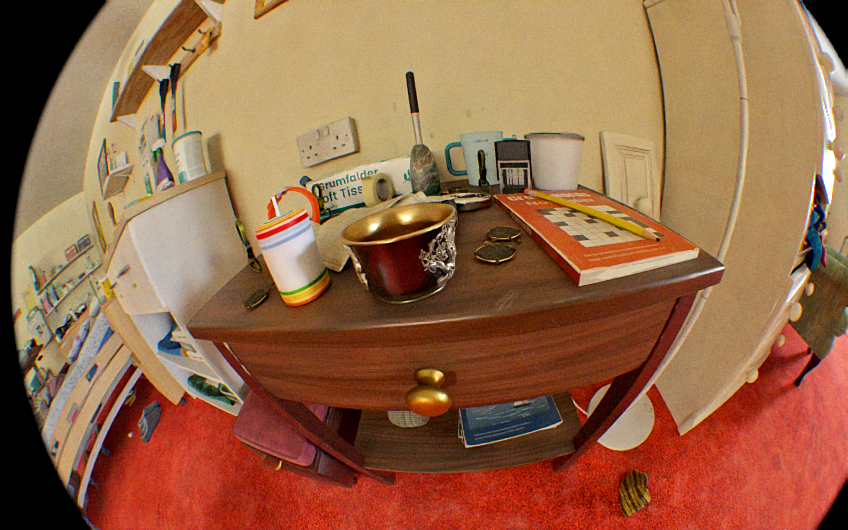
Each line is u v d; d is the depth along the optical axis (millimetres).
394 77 381
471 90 405
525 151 268
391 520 359
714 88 158
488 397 183
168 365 480
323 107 400
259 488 351
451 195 306
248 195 486
